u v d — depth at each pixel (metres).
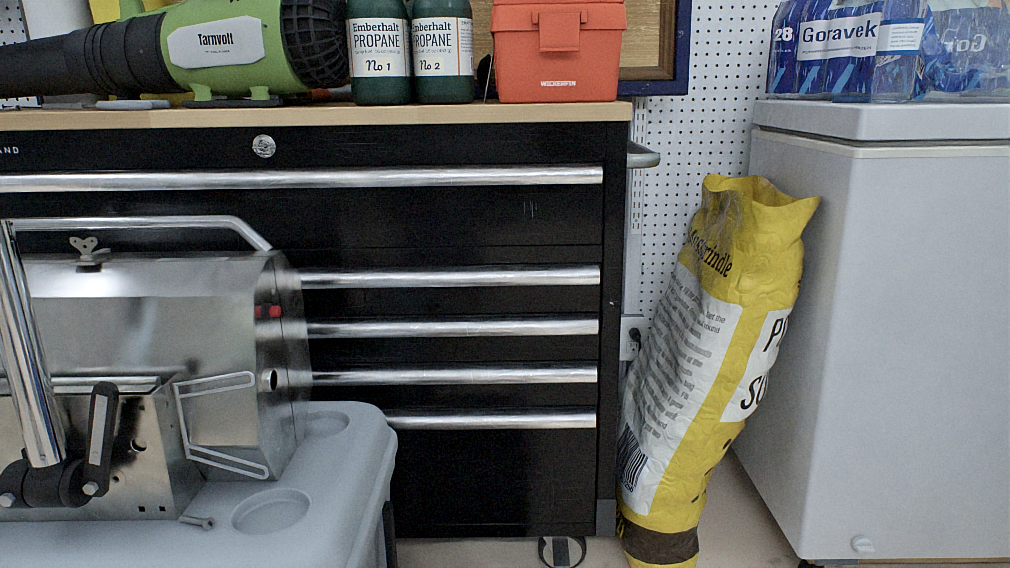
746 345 1.139
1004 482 1.171
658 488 1.209
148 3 1.203
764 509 1.537
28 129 1.024
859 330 1.085
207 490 0.852
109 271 0.830
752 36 1.515
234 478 0.863
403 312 1.117
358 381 1.124
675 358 1.250
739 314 1.129
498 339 1.131
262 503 0.847
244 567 0.727
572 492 1.221
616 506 1.350
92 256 0.837
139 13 1.061
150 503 0.786
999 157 1.000
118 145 1.036
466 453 1.198
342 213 1.066
